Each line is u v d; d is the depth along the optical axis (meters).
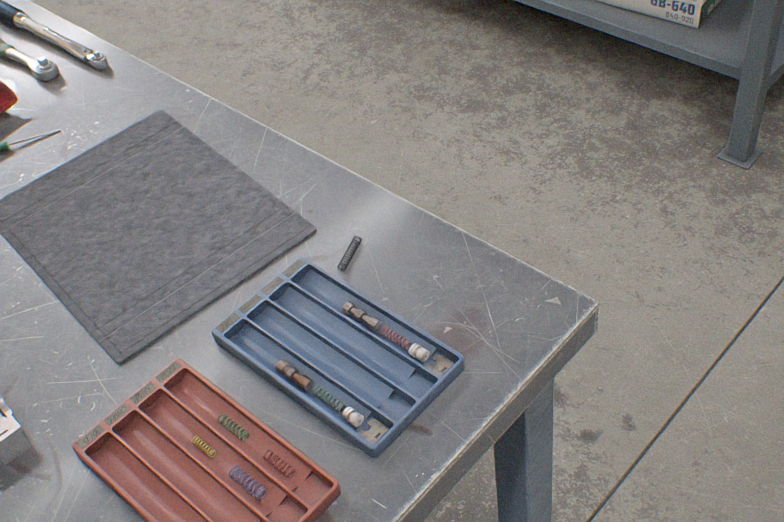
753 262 2.080
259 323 0.941
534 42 2.744
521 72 2.651
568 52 2.691
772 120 2.394
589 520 1.711
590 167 2.350
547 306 0.922
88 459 0.839
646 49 2.660
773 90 2.475
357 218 1.038
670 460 1.771
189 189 1.097
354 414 0.841
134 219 1.072
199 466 0.828
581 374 1.927
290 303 0.957
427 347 0.894
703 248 2.124
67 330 0.972
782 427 1.792
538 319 0.912
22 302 1.007
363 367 0.881
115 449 0.856
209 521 0.784
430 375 0.864
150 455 0.848
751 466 1.744
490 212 2.280
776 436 1.780
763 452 1.761
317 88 2.708
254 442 0.847
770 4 1.989
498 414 0.851
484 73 2.668
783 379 1.865
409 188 2.372
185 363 0.902
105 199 1.102
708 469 1.749
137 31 3.031
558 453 1.808
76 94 1.264
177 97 1.233
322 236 1.024
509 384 0.864
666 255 2.122
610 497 1.735
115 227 1.066
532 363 0.877
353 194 1.065
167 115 1.202
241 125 1.177
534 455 1.049
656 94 2.518
